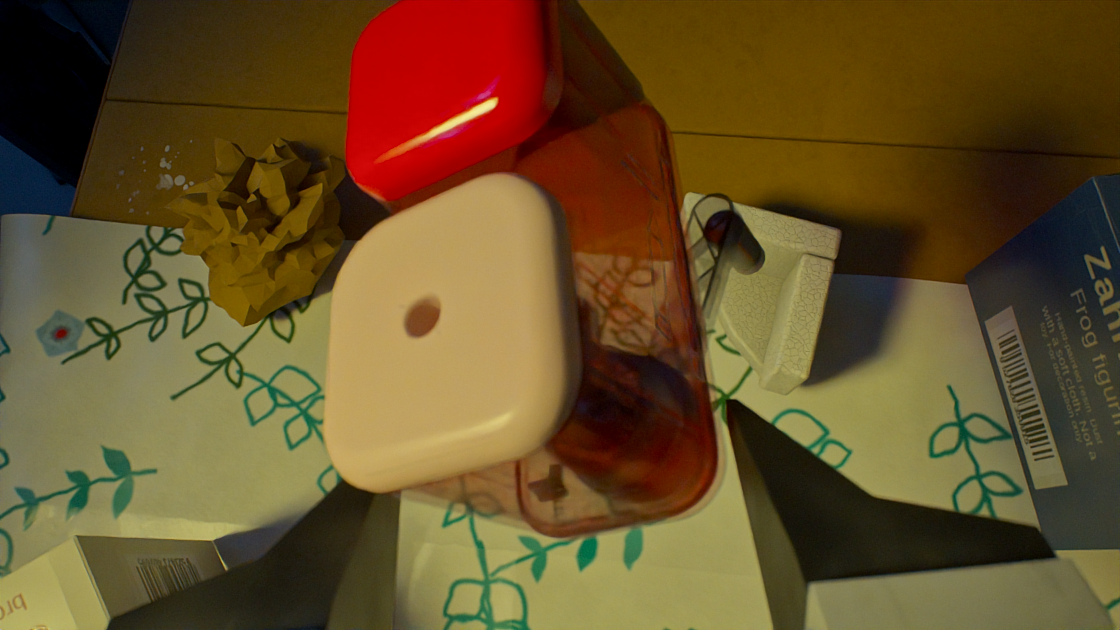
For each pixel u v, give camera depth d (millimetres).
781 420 411
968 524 125
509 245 138
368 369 146
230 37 496
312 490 413
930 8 474
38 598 295
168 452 423
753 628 384
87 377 436
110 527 413
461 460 132
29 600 295
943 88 459
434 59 168
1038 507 387
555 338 128
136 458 423
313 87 482
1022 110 453
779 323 382
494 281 137
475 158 165
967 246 432
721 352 422
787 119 459
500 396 128
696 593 389
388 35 181
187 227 433
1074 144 445
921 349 417
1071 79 456
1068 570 113
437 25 172
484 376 131
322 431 422
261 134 475
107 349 440
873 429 407
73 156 1102
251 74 487
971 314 420
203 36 497
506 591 394
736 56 472
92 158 477
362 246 160
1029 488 392
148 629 127
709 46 475
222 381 432
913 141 451
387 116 170
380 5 496
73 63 1466
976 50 465
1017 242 372
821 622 113
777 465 148
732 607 387
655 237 182
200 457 421
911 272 430
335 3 498
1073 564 114
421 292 145
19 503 416
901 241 435
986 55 464
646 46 478
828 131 456
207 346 438
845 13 477
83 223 457
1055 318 351
